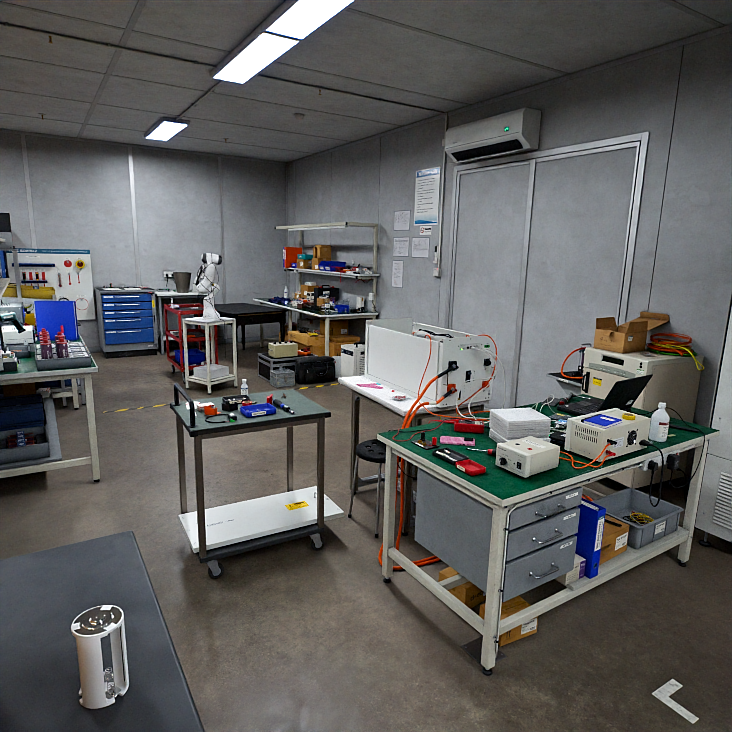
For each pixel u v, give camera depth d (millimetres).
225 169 8469
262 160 8746
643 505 2903
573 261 4420
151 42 3845
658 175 3766
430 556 2838
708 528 2955
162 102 5440
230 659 2092
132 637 448
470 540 2118
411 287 6351
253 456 4142
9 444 3509
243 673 2025
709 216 3509
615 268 4107
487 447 2332
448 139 5243
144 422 4875
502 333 5171
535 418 2343
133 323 7618
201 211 8400
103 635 370
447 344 2823
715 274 3509
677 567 2794
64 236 7501
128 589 511
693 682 2036
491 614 1983
